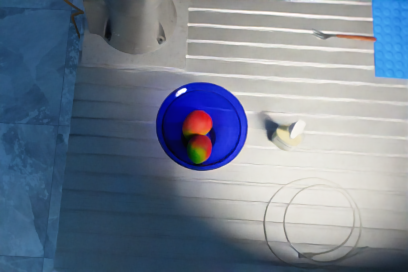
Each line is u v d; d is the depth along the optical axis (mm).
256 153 1261
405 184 1241
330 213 1221
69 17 2216
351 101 1312
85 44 1327
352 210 1236
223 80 1314
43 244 1952
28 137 2068
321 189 1249
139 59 1316
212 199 1242
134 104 1308
